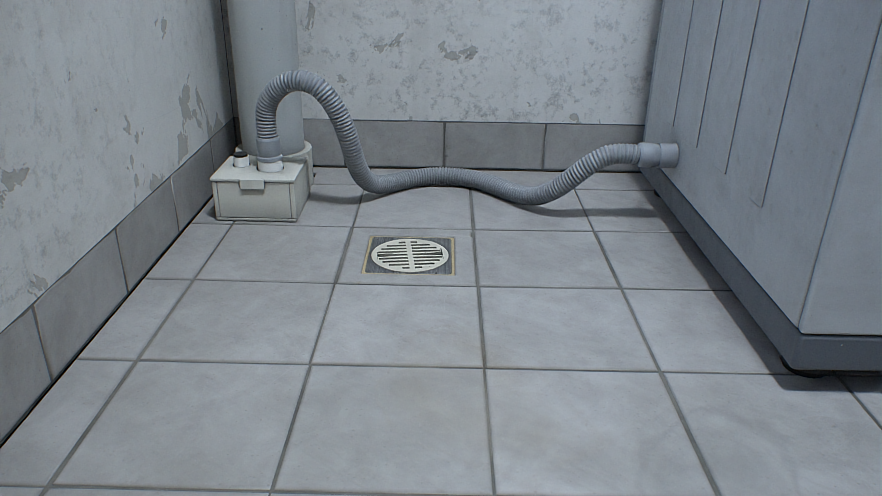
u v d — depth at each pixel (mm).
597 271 1032
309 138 1417
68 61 785
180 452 672
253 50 1192
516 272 1027
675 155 1126
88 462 658
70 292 797
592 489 635
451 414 729
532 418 725
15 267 694
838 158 672
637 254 1086
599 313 922
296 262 1046
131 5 939
